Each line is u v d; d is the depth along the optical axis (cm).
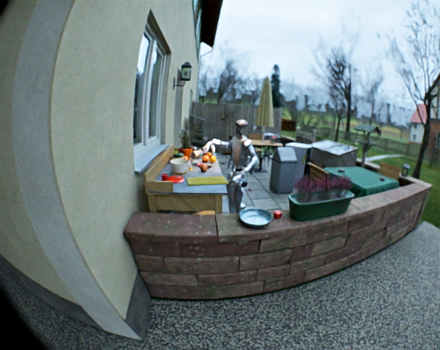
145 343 51.1
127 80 85.1
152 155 153.1
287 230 102.9
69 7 21.8
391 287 97.9
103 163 65.4
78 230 39.4
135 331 49.7
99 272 44.6
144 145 153.5
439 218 183.7
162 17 121.1
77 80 39.5
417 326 42.3
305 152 350.4
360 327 68.3
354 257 139.1
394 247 155.1
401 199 138.7
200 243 93.7
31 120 25.5
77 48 34.2
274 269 111.7
